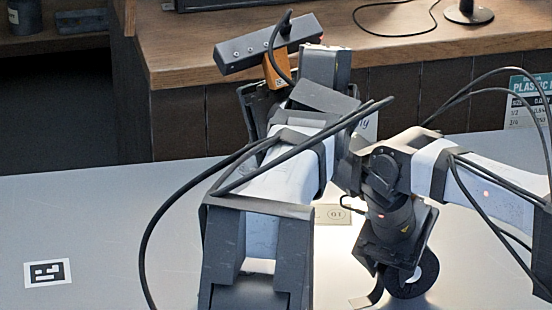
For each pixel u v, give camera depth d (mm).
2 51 3937
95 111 4016
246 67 1454
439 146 1568
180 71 2159
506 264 1894
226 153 2285
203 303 1124
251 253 1163
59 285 1851
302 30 1464
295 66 2205
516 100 2373
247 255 1165
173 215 2015
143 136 2354
